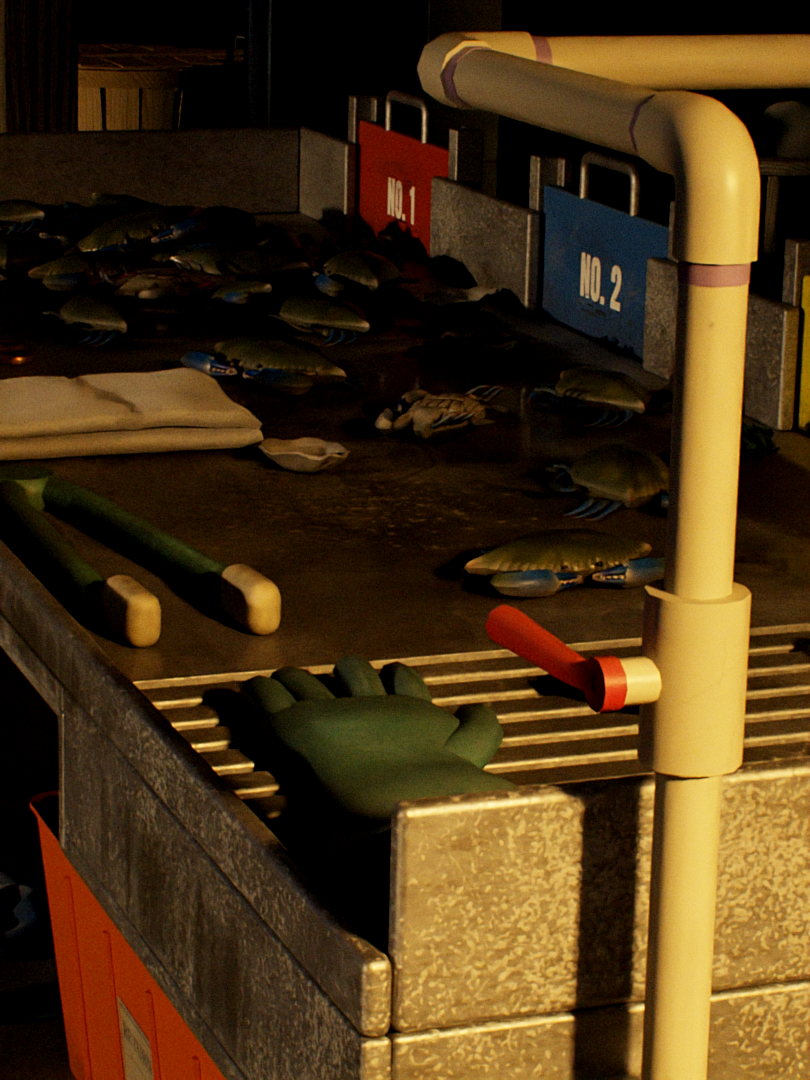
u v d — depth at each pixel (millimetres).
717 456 1138
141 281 2800
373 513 2067
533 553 1872
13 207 3057
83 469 2177
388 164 3197
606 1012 1251
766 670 1736
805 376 2341
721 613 1146
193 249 2977
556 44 1397
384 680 1634
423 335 2717
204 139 3372
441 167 3051
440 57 1347
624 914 1242
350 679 1615
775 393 2352
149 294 2766
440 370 2562
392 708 1547
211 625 1792
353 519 2051
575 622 1816
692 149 1114
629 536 2022
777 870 1263
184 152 3368
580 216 2729
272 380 2418
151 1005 2164
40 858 3006
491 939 1222
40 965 2741
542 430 2339
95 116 5234
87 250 3008
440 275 3025
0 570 1795
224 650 1742
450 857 1206
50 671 1686
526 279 2815
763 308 2362
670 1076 1202
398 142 3164
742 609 1153
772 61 1433
